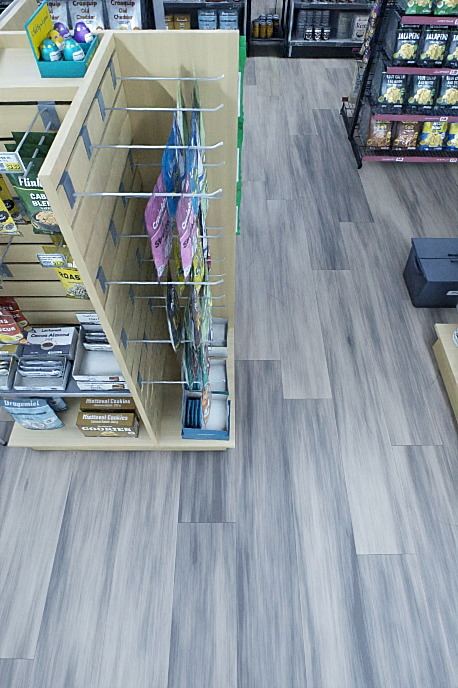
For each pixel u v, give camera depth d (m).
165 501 1.639
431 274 2.026
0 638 1.373
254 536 1.567
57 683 1.307
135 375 1.214
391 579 1.484
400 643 1.374
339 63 4.013
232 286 1.709
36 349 1.344
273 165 2.983
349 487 1.674
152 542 1.552
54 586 1.465
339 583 1.477
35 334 1.378
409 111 2.774
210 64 1.019
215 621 1.409
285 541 1.557
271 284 2.312
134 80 1.049
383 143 2.855
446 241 2.165
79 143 0.752
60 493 1.653
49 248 0.959
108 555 1.525
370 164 3.002
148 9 2.305
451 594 1.456
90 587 1.465
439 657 1.351
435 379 1.966
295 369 1.994
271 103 3.524
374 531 1.578
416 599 1.448
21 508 1.618
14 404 1.480
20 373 1.319
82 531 1.572
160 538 1.560
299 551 1.537
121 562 1.512
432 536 1.568
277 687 1.306
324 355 2.042
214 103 1.099
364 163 3.008
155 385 1.545
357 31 3.885
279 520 1.600
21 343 1.266
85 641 1.373
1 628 1.390
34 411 1.502
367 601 1.445
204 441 1.626
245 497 1.650
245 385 1.943
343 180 2.884
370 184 2.860
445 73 2.398
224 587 1.469
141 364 1.297
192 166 0.824
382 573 1.496
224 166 1.254
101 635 1.383
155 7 2.343
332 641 1.377
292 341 2.089
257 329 2.131
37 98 0.817
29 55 0.957
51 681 1.309
